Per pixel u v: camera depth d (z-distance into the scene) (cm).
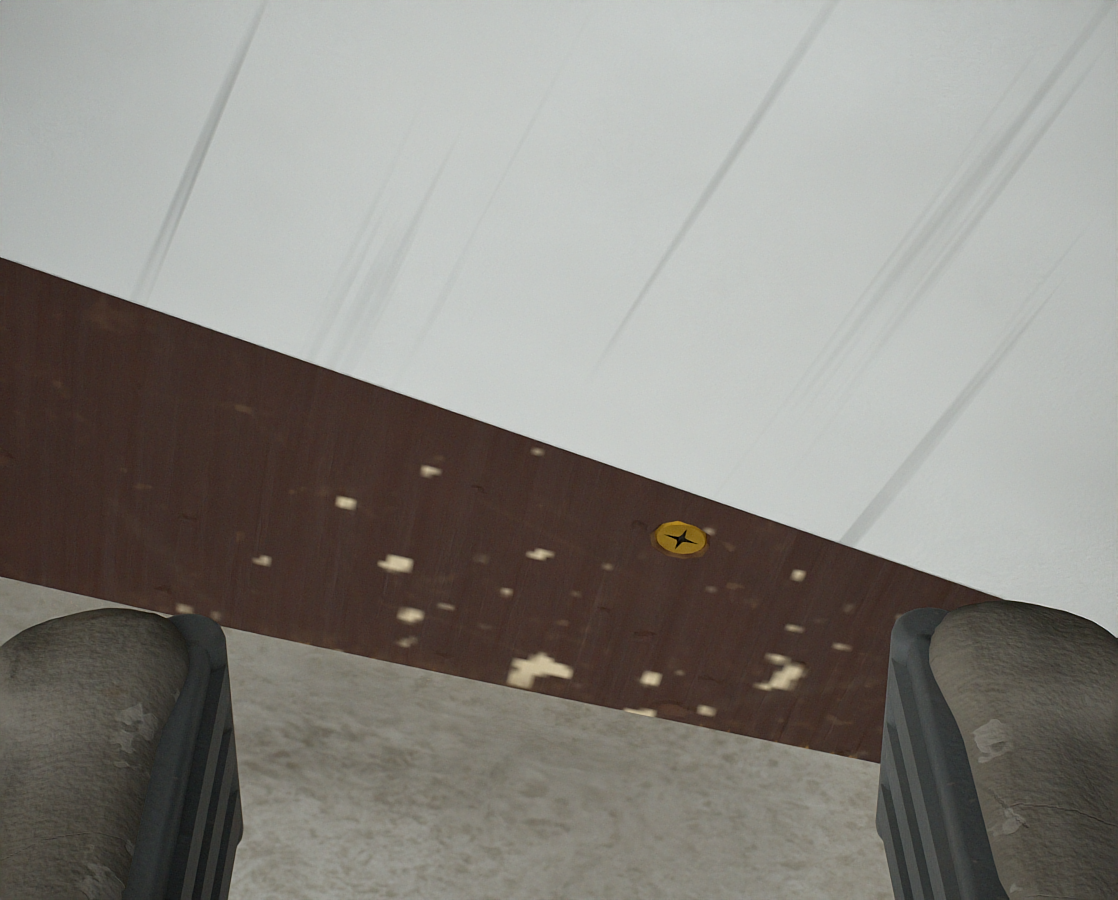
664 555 36.0
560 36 26.8
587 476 34.8
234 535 36.9
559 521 35.7
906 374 30.1
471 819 146.9
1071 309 28.9
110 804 13.2
